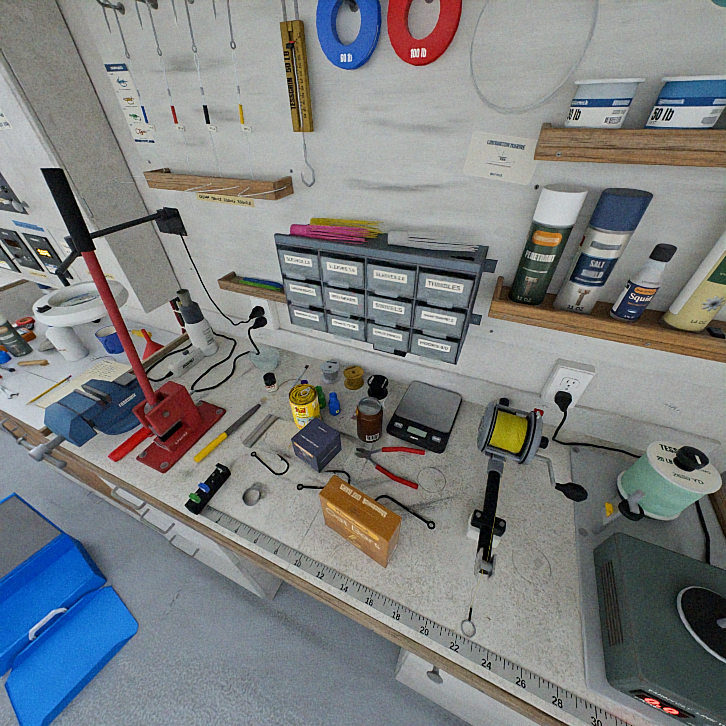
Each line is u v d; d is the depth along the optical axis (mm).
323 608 1282
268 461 781
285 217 798
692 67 412
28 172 838
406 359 940
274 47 586
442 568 598
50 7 702
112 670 1153
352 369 970
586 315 546
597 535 630
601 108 407
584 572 582
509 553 615
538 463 764
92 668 1118
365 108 586
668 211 504
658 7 395
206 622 1254
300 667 1150
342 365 1052
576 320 550
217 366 1064
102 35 704
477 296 719
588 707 459
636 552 527
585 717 451
